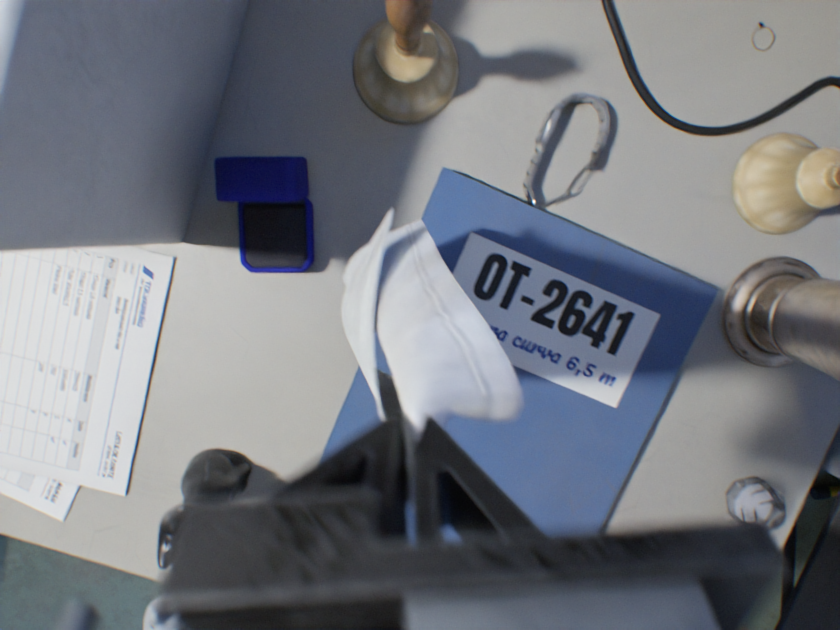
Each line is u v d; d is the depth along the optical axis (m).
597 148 0.440
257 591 0.077
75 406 0.463
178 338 0.461
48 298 0.449
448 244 0.443
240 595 0.077
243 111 0.437
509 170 0.451
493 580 0.075
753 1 0.438
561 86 0.443
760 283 0.460
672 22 0.439
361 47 0.425
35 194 0.248
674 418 0.486
